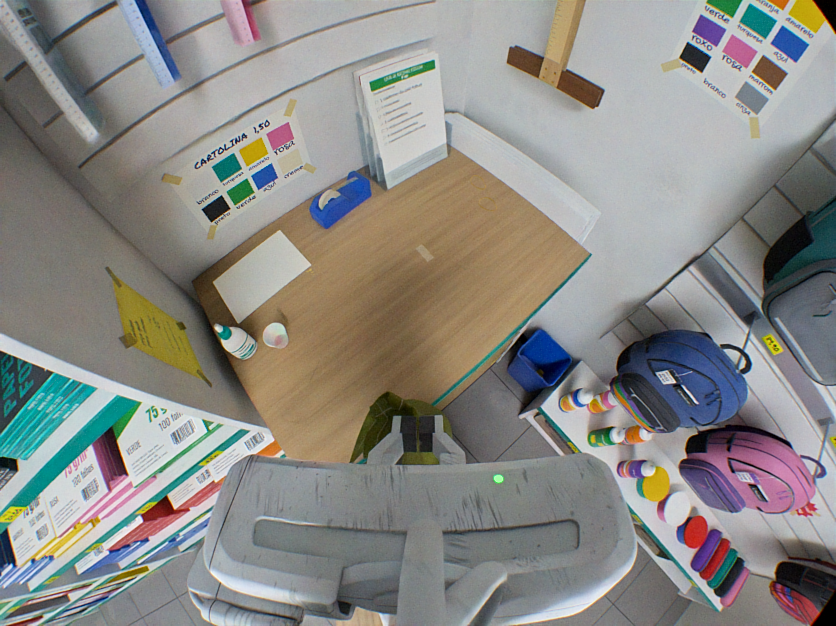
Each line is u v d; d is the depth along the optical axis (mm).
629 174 625
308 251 741
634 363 723
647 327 820
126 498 489
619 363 814
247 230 753
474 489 136
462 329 648
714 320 597
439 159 847
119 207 467
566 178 798
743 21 227
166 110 400
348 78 611
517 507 124
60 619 685
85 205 388
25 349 165
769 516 593
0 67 163
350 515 127
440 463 161
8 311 156
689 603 914
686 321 680
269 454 881
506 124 840
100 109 317
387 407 225
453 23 632
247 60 436
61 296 242
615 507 109
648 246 696
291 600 95
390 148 725
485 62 731
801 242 258
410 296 682
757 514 644
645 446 1062
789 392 458
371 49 563
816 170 250
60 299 238
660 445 1050
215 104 455
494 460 1364
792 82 221
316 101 610
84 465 397
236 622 87
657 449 1050
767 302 329
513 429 1418
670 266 666
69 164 342
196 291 711
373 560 109
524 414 1358
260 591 94
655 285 741
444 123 770
